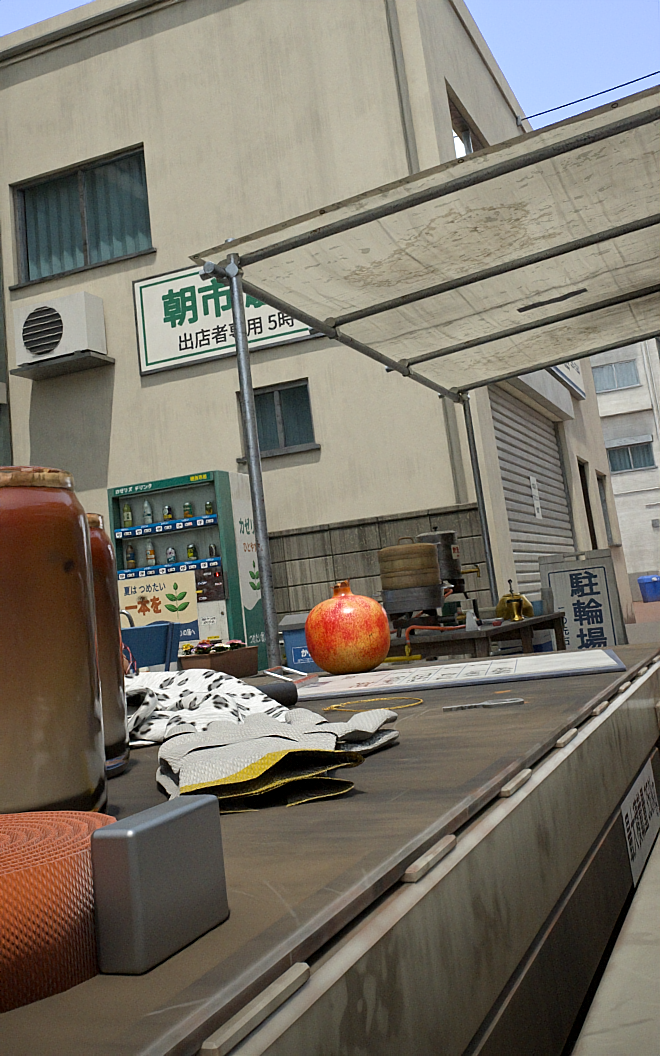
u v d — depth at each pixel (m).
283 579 8.438
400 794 0.394
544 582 7.130
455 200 3.975
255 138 9.587
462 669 0.953
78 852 0.227
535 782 0.444
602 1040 0.238
